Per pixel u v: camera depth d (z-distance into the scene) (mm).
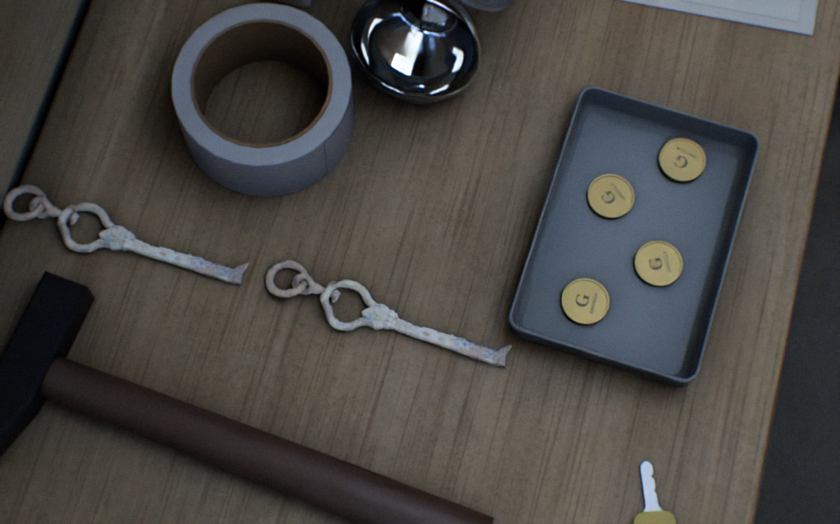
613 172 874
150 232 860
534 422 825
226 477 812
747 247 862
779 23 911
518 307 841
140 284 849
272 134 882
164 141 879
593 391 831
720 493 813
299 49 874
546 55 902
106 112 885
